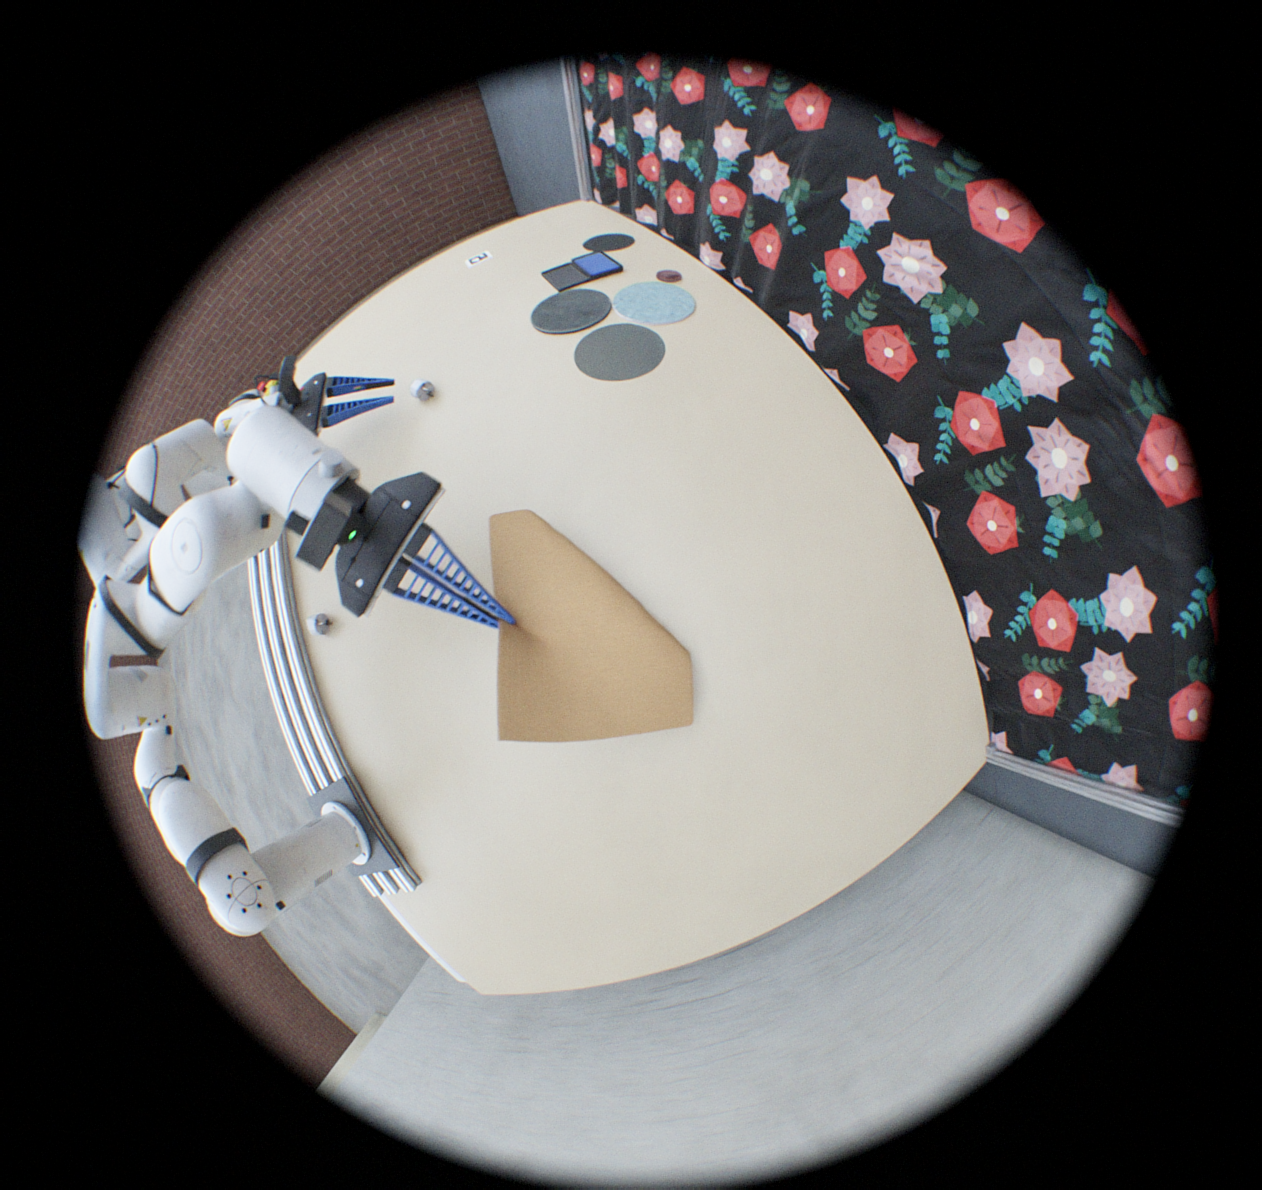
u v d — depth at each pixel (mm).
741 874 393
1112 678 131
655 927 389
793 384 418
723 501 411
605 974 384
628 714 343
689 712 375
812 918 540
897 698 400
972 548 339
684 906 391
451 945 386
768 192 198
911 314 217
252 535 149
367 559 220
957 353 196
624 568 409
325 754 371
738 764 399
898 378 316
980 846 399
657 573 408
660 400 417
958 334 179
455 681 405
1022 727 321
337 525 143
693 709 378
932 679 401
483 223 1192
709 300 426
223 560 117
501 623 301
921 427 327
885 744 398
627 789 399
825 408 417
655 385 418
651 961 386
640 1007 448
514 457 415
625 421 416
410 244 1037
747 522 410
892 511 410
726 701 402
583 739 313
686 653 382
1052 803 271
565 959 386
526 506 412
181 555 79
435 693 404
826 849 393
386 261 1054
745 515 410
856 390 404
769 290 373
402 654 406
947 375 230
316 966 1021
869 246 176
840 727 400
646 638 360
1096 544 133
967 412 241
